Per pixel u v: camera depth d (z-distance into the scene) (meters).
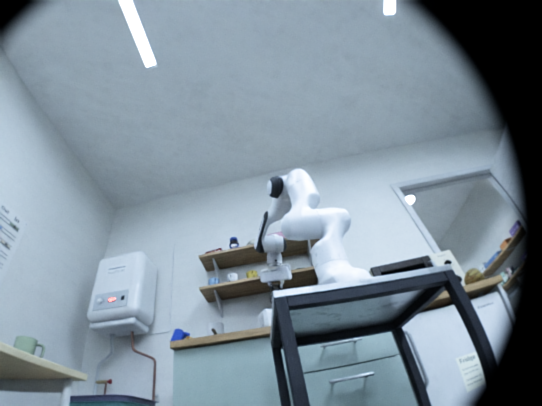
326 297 0.603
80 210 2.220
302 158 2.516
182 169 2.509
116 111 2.014
